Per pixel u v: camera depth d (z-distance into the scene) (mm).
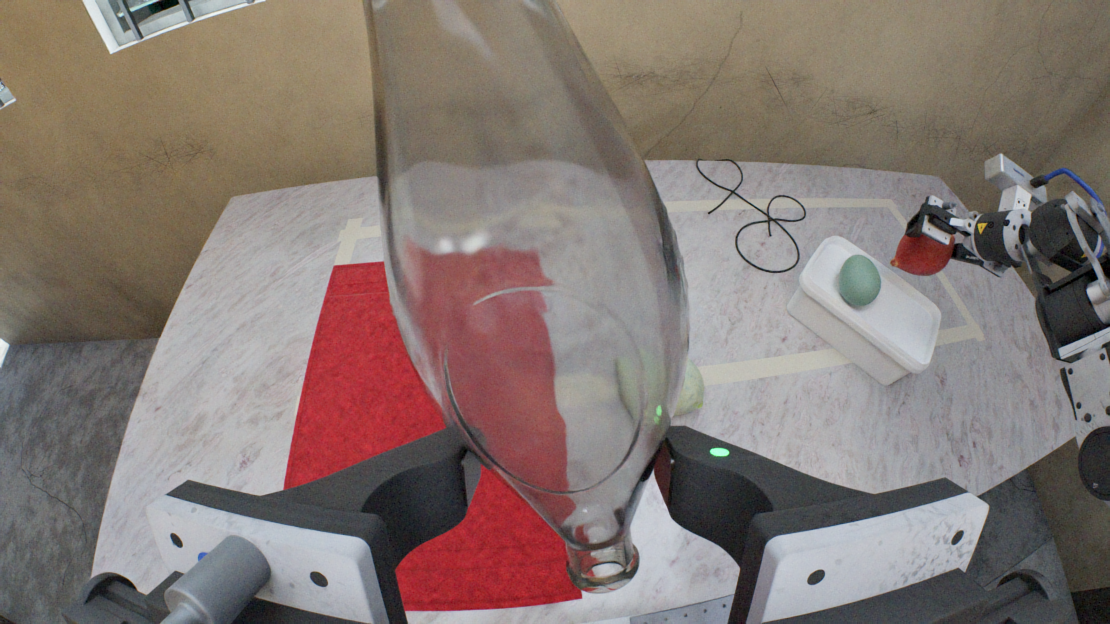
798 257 637
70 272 911
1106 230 189
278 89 669
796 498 71
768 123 880
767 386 500
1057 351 224
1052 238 240
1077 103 758
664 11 657
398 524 84
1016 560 889
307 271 582
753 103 833
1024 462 417
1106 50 583
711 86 795
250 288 558
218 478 387
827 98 822
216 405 441
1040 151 942
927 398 488
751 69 763
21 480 833
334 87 696
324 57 641
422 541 91
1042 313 244
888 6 624
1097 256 218
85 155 631
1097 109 736
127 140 646
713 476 91
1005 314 592
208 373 467
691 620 549
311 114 732
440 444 104
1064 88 723
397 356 501
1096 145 771
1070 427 444
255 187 848
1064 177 921
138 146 668
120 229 838
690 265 618
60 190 673
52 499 837
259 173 819
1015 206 295
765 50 726
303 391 462
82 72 486
